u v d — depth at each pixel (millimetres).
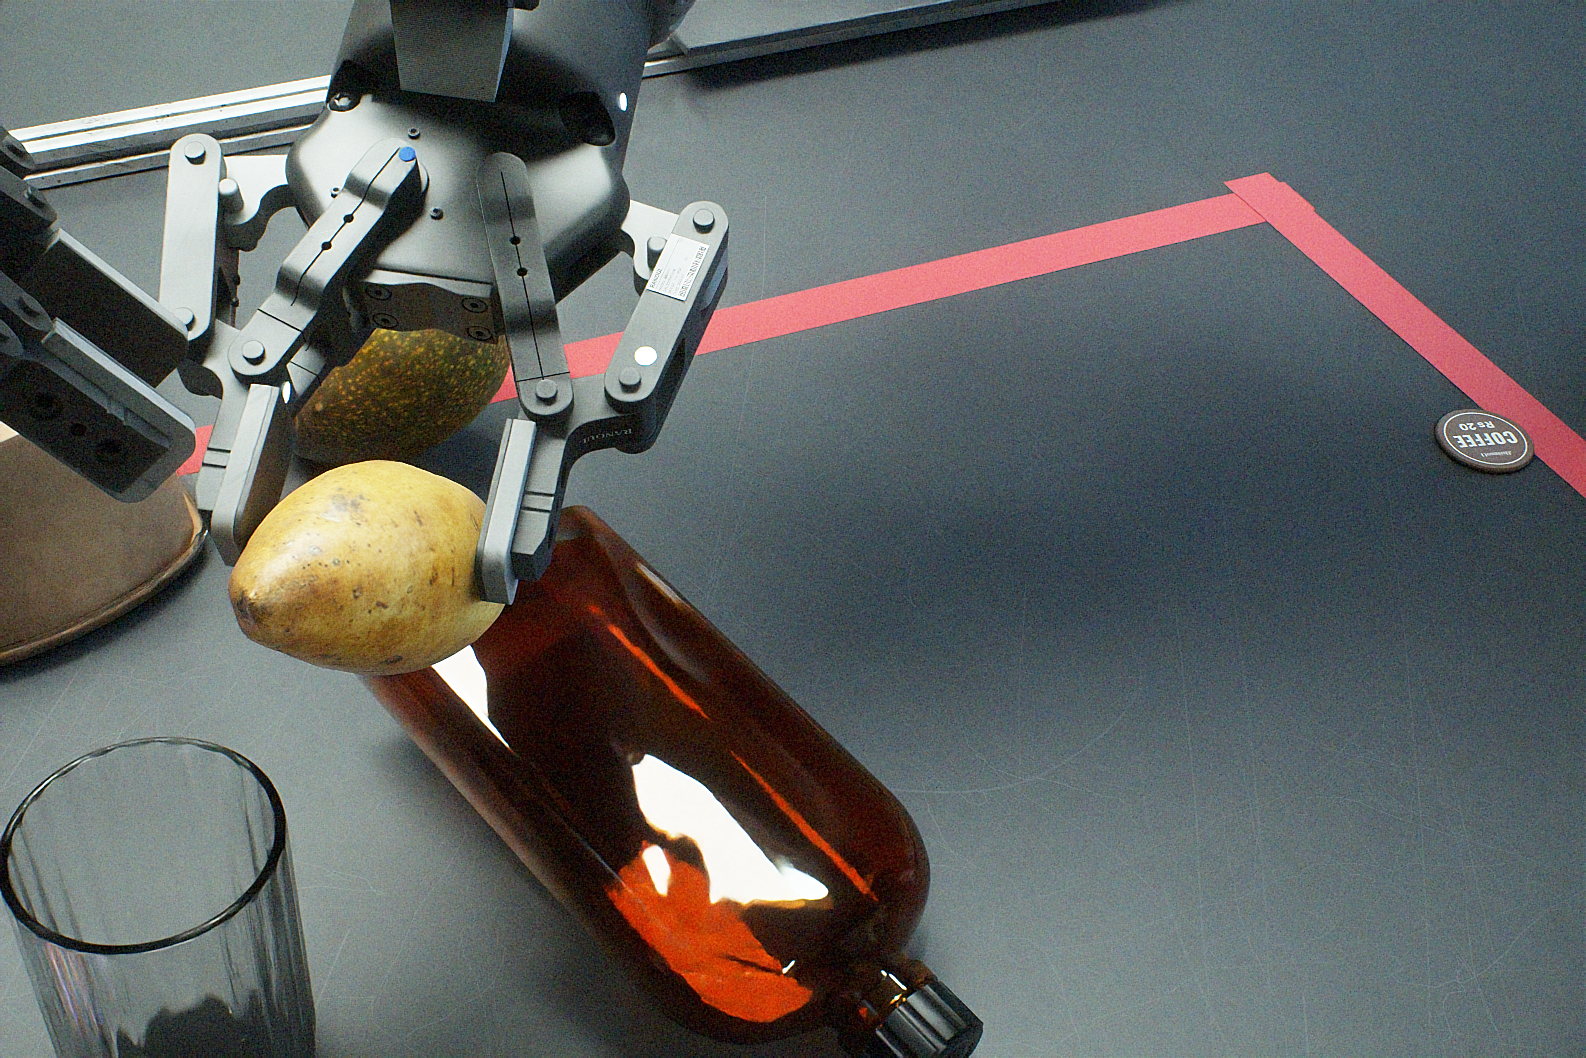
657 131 915
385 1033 547
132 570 656
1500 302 850
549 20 471
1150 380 793
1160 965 580
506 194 463
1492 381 806
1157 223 881
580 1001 559
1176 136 939
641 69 506
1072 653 675
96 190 851
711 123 923
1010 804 622
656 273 463
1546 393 803
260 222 480
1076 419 772
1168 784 633
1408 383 802
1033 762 636
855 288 829
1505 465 761
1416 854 617
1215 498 741
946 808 620
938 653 671
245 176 480
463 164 477
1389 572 715
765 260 841
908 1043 521
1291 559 717
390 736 628
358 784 613
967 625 682
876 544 710
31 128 847
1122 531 723
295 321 453
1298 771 640
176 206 466
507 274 456
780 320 809
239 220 474
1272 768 640
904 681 660
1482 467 760
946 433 760
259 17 973
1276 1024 567
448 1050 544
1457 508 745
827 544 709
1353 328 829
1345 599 703
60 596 639
